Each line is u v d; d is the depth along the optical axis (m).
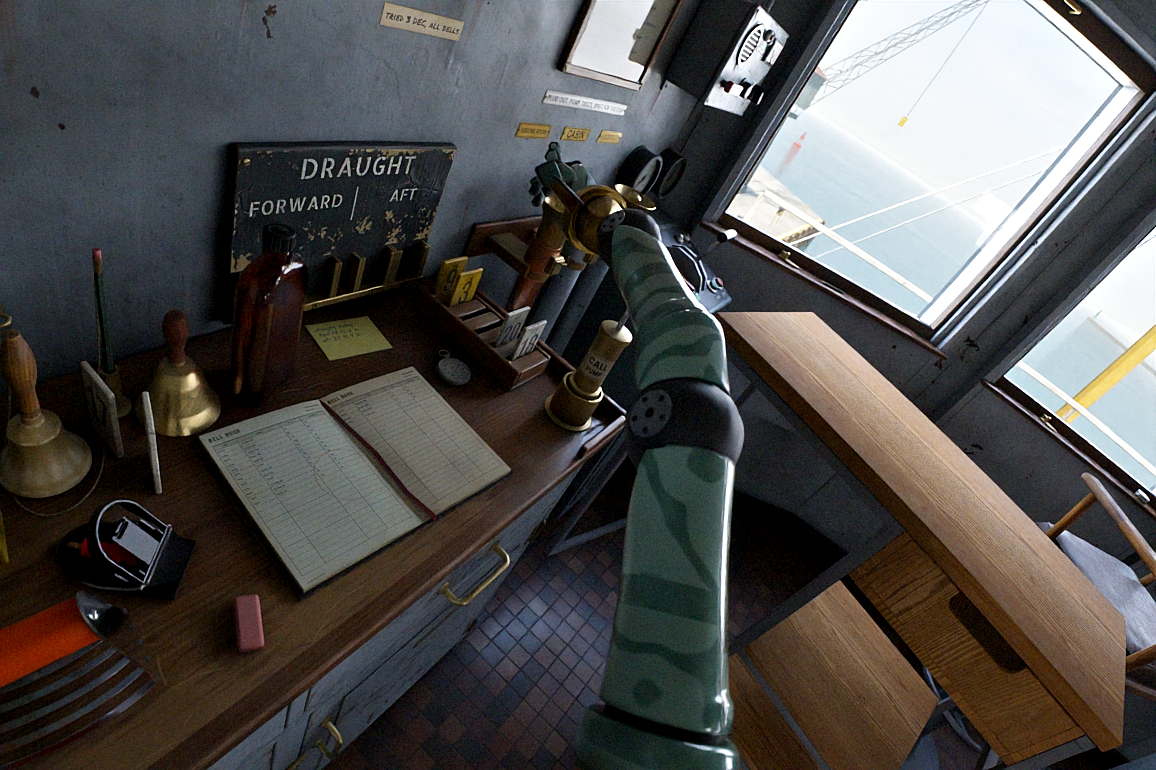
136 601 0.424
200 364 0.627
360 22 0.548
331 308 0.800
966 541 0.937
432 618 0.821
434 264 0.964
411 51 0.625
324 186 0.645
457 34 0.657
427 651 1.003
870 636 1.417
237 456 0.554
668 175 1.429
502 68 0.760
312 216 0.662
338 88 0.585
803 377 1.139
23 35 0.335
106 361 0.494
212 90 0.479
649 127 1.242
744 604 1.981
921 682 1.366
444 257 0.973
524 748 1.314
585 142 1.075
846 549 2.295
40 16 0.336
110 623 0.336
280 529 0.519
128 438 0.522
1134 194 1.362
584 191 0.507
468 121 0.784
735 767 0.241
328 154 0.618
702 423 0.306
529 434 0.785
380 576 0.540
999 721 0.835
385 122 0.670
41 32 0.343
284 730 0.571
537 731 1.358
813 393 1.102
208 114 0.492
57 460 0.445
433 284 0.889
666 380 0.332
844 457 1.016
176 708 0.385
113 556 0.431
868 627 1.440
